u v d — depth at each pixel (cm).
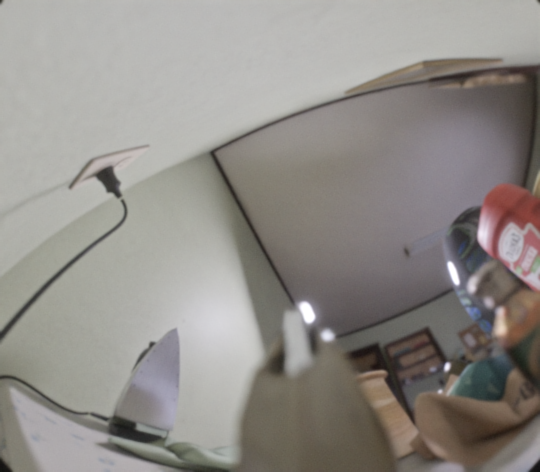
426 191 170.2
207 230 103.7
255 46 9.9
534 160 114.5
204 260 90.2
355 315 293.4
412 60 24.9
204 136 46.5
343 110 133.0
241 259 137.8
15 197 6.5
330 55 16.3
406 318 288.5
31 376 12.0
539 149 99.7
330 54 16.0
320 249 211.0
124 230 49.3
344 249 211.7
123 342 35.4
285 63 15.6
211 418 47.2
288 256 215.7
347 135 144.6
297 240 203.7
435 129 132.9
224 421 51.3
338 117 136.6
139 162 29.6
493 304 5.0
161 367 25.3
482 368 6.9
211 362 63.7
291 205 181.4
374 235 201.7
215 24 5.9
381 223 193.0
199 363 57.6
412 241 207.6
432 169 156.0
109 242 42.6
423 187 167.8
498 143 126.5
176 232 76.0
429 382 179.1
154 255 59.2
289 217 188.5
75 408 16.1
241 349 88.9
